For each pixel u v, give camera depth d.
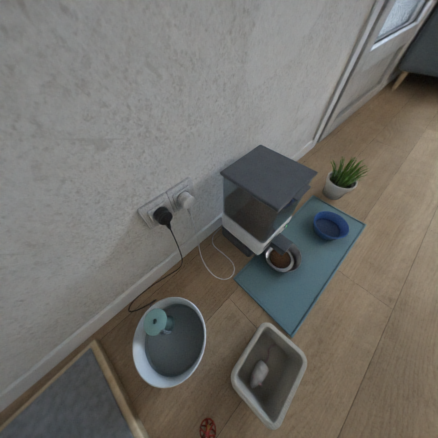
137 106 0.262
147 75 0.248
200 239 0.677
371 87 1.249
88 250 0.354
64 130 0.220
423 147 0.985
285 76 0.469
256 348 0.489
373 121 1.170
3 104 0.176
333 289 0.576
